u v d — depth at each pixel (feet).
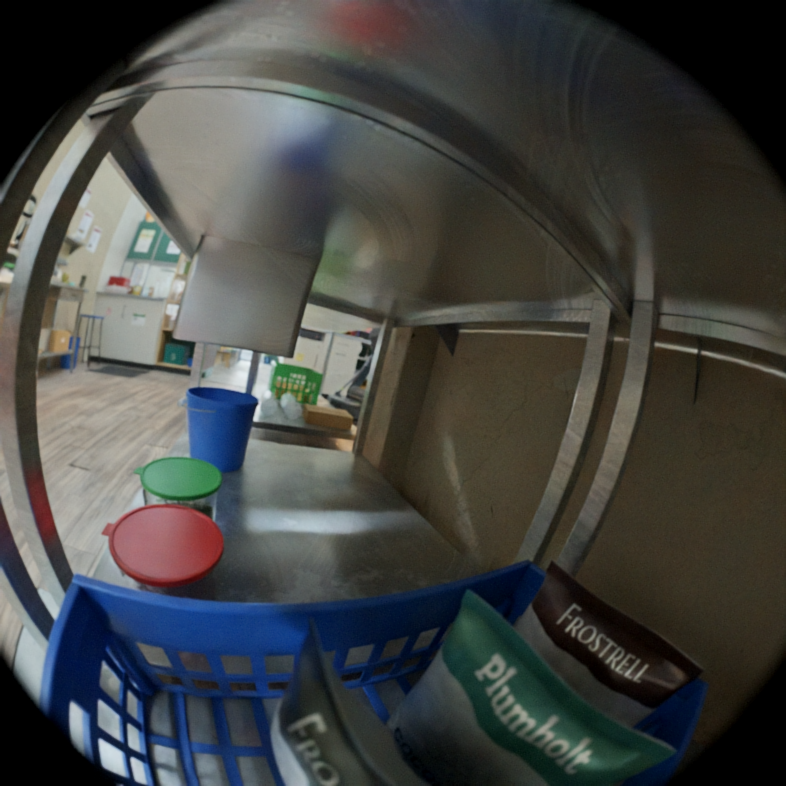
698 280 0.568
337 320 5.647
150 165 0.528
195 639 0.465
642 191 0.397
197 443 2.221
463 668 0.455
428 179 0.769
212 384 9.286
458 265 1.506
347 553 1.842
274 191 0.947
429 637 1.222
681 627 0.778
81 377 4.831
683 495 1.102
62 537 1.035
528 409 2.397
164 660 0.578
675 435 1.221
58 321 4.247
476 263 1.406
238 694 0.592
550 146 0.427
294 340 2.028
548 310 1.708
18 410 0.252
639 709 0.236
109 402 4.143
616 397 1.659
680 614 0.834
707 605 0.679
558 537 1.901
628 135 0.242
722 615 0.534
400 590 1.582
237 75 0.203
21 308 0.191
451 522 3.053
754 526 0.559
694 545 0.937
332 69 0.280
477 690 0.394
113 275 7.073
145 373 7.816
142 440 3.344
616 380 1.666
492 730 0.290
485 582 0.904
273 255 1.760
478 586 0.891
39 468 0.357
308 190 0.942
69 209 0.215
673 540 1.087
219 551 0.974
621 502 1.507
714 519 0.855
